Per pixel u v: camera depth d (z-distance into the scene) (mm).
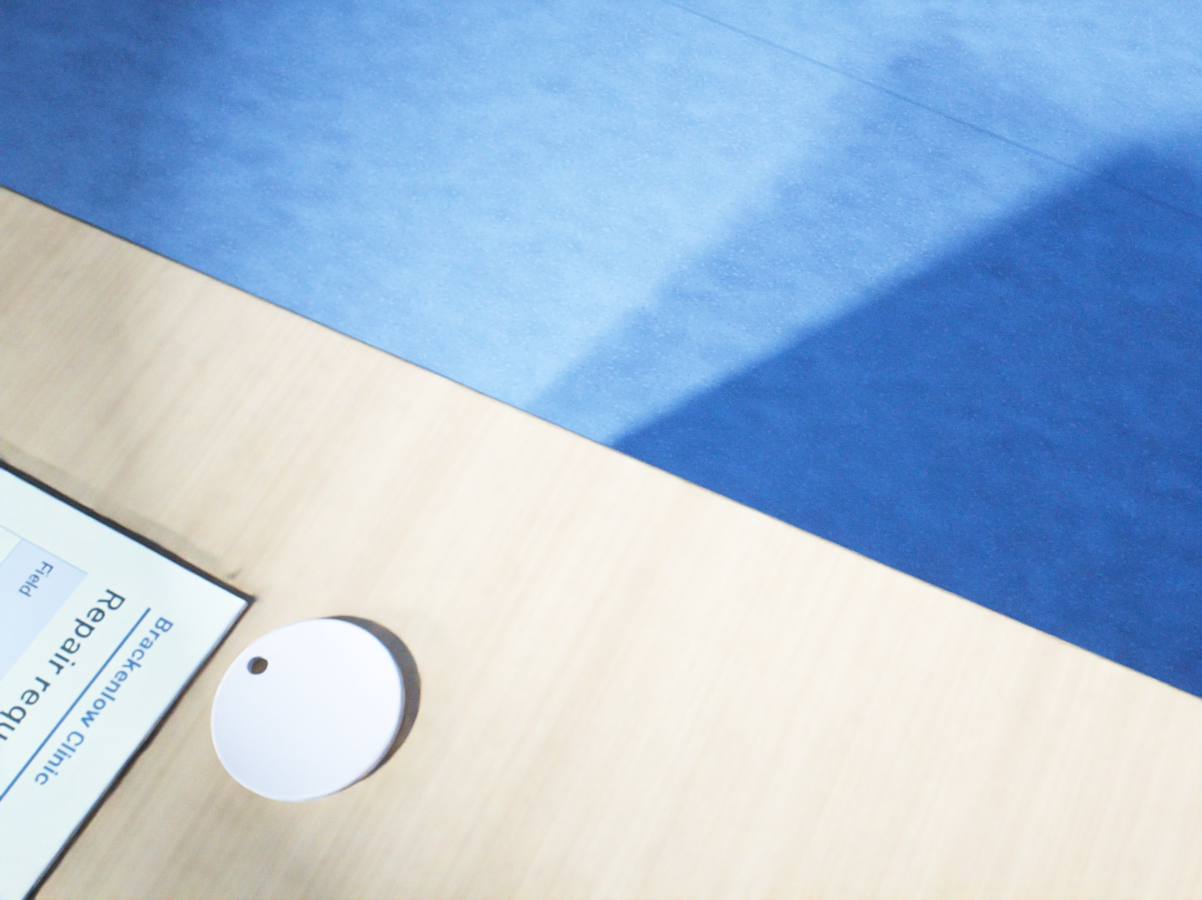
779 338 1187
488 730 309
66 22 1215
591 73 1274
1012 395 1197
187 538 317
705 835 307
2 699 294
